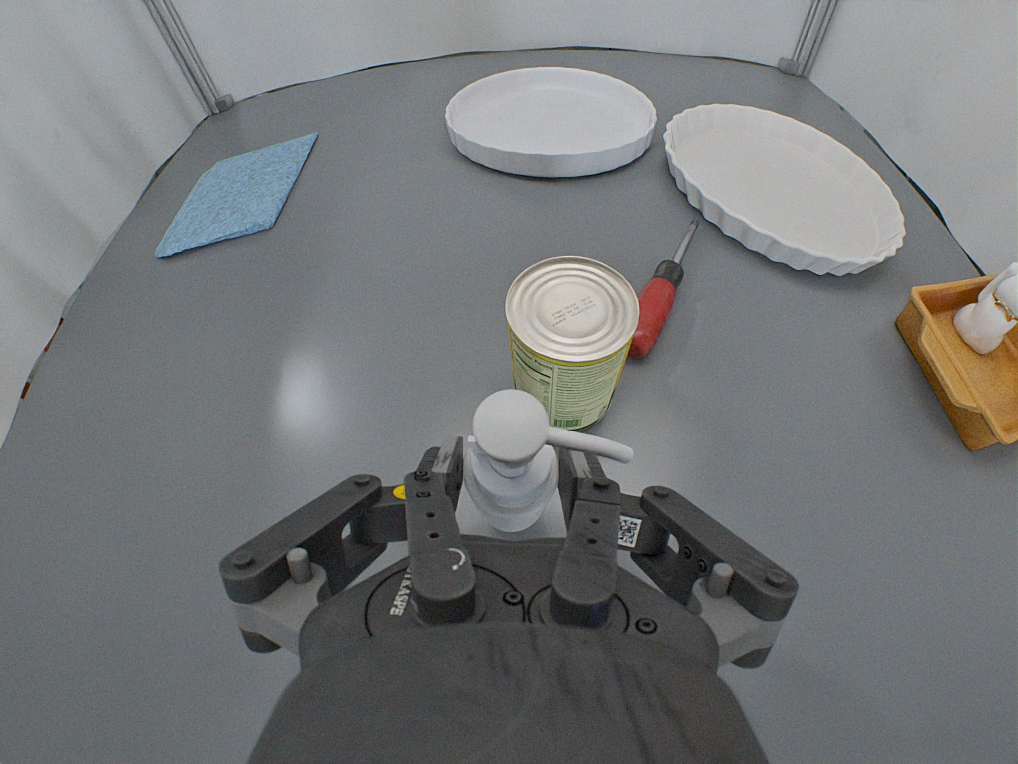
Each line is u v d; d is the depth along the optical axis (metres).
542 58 0.654
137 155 0.544
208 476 0.302
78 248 0.447
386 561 0.268
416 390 0.331
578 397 0.255
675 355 0.333
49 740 0.184
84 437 0.326
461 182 0.458
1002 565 0.214
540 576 0.087
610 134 0.490
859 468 0.273
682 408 0.310
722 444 0.294
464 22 0.640
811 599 0.232
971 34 0.299
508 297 0.242
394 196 0.455
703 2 0.571
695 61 0.651
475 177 0.462
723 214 0.366
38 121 0.346
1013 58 0.263
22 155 0.340
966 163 0.369
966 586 0.213
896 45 0.419
